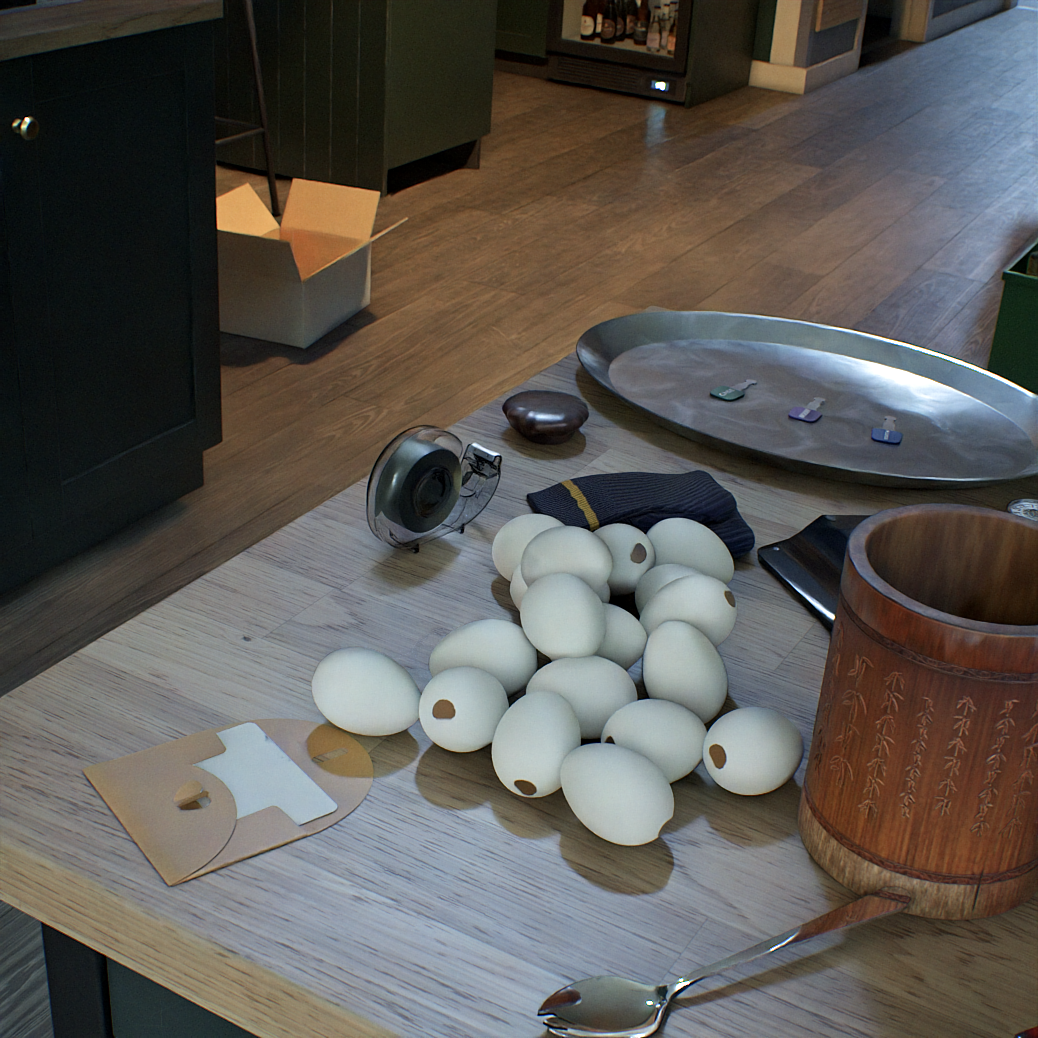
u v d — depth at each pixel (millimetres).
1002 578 752
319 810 758
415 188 4825
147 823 740
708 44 6004
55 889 718
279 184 4780
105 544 2746
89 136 2400
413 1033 637
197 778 771
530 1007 654
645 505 1022
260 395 3358
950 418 1228
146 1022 822
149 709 826
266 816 749
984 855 700
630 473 1077
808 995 669
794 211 4852
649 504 1023
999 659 653
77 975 830
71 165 2385
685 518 1012
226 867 720
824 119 6006
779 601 966
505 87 6160
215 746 796
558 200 4800
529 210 4688
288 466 3062
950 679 663
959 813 689
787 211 4847
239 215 3771
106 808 752
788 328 1354
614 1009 653
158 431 2742
